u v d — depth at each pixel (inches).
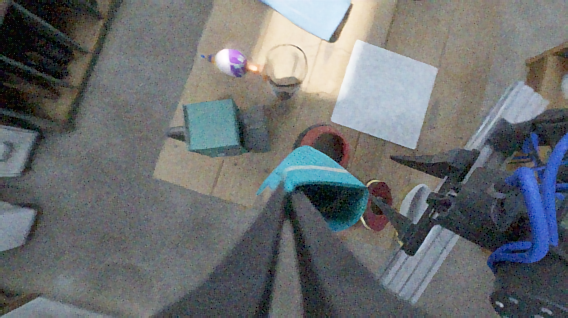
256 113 13.09
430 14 18.25
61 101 44.15
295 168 3.95
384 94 17.51
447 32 18.22
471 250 49.24
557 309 5.06
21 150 42.68
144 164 47.13
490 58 18.26
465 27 18.33
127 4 49.07
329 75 17.54
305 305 2.61
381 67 17.64
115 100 47.67
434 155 10.13
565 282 5.37
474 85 18.05
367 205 15.43
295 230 3.00
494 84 51.91
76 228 45.72
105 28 47.40
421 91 17.67
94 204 46.17
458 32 18.27
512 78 52.21
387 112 17.46
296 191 3.24
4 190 45.52
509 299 5.95
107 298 45.17
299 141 15.09
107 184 46.53
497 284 6.37
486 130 16.63
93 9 42.97
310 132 14.84
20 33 43.02
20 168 43.46
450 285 48.54
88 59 45.10
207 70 17.11
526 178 4.43
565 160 11.65
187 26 49.39
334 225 4.26
